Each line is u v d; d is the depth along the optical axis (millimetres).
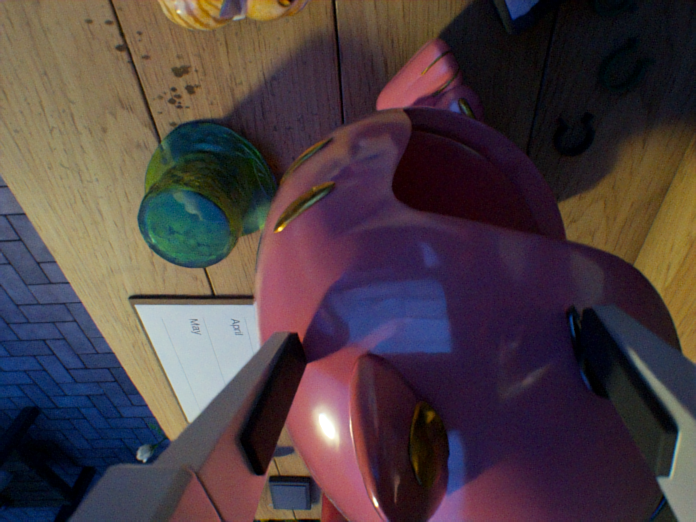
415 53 238
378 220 99
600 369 76
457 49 257
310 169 121
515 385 85
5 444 1888
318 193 109
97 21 248
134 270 369
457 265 90
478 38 253
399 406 81
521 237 93
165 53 259
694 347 295
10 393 1992
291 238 110
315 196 109
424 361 87
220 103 278
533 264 91
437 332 87
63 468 2471
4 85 271
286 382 87
